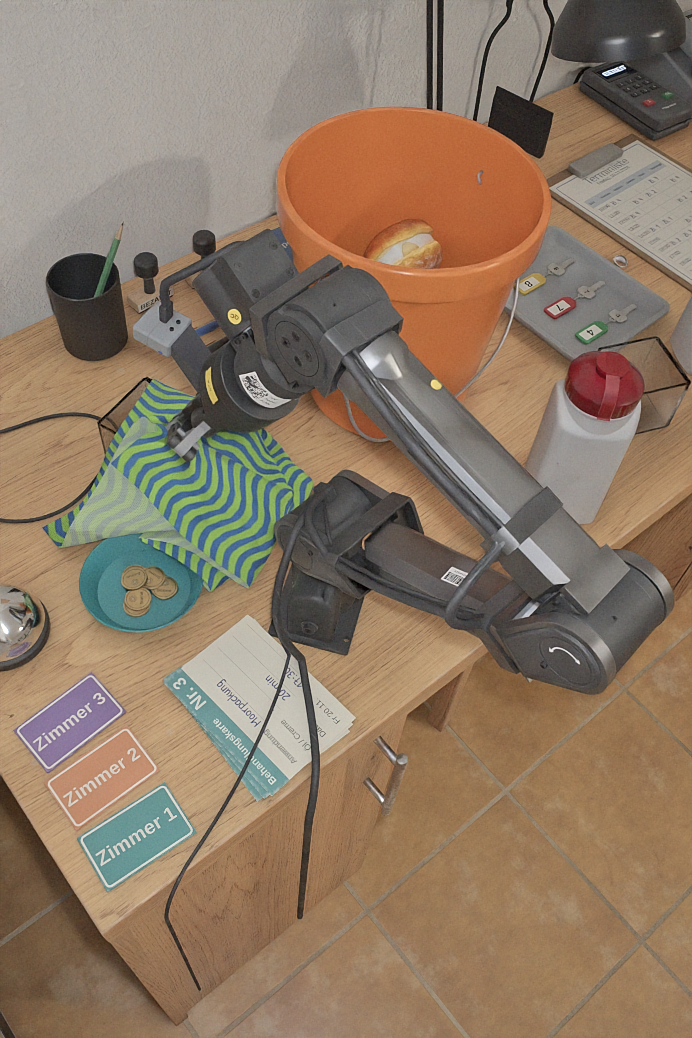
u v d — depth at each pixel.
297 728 0.842
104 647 0.881
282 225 0.863
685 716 1.708
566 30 0.919
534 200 0.903
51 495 0.977
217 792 0.809
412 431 0.593
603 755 1.654
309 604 0.841
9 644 0.838
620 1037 1.394
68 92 0.965
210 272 0.673
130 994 1.385
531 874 1.527
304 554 0.802
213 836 0.787
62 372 1.077
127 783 0.806
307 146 0.914
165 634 0.893
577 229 1.294
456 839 1.552
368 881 1.504
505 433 1.068
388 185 1.007
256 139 1.180
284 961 1.426
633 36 0.886
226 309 0.682
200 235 1.130
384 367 0.615
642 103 1.428
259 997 1.395
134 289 1.164
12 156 0.973
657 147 1.426
